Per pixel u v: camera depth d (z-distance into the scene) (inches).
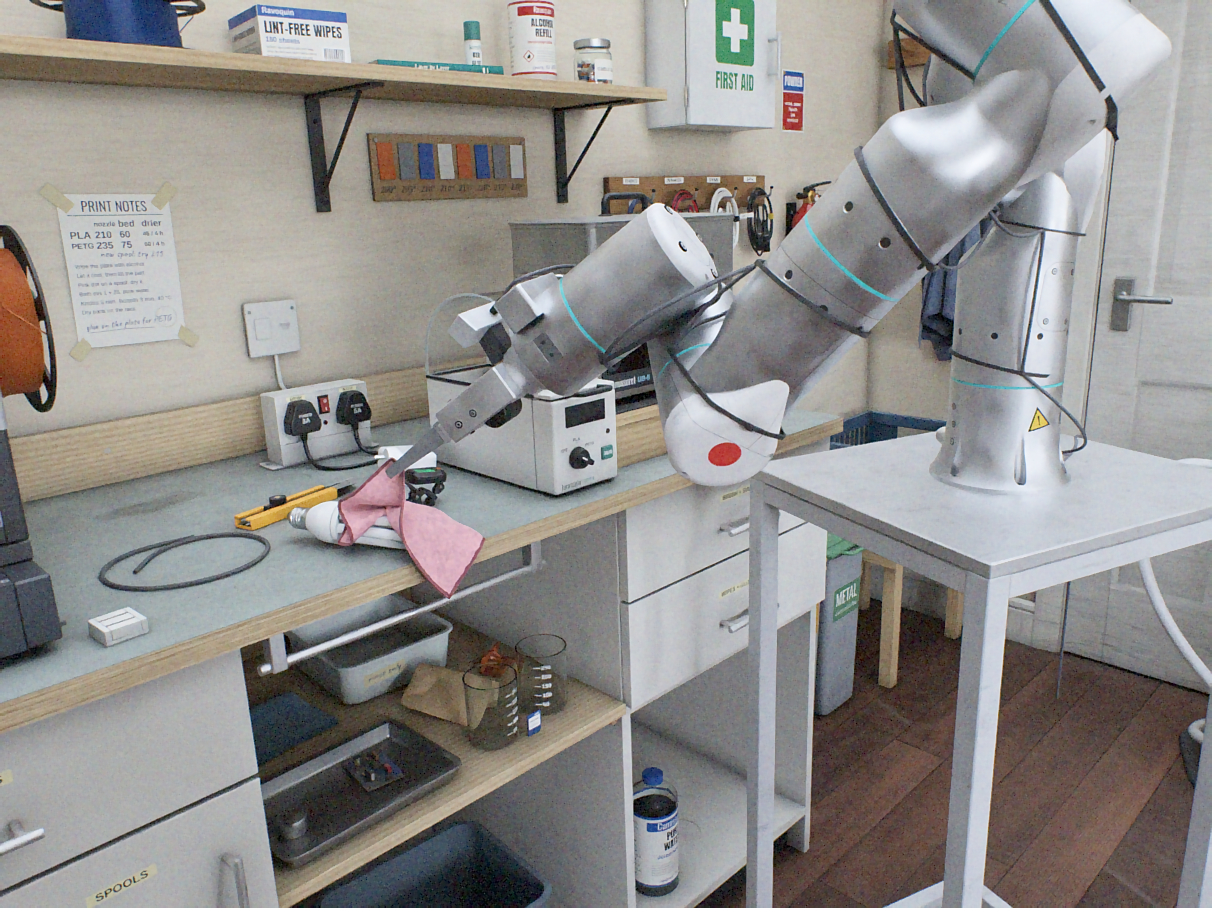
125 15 44.22
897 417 106.83
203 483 52.69
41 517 47.69
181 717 34.80
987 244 41.01
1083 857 71.83
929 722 90.60
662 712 81.77
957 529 37.75
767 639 49.44
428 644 56.90
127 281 52.60
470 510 46.58
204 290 55.83
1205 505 39.57
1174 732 87.64
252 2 55.04
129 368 53.58
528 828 64.29
